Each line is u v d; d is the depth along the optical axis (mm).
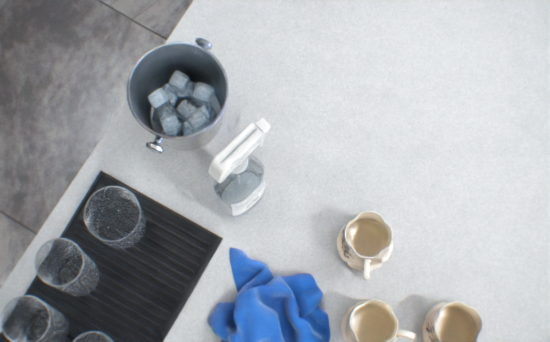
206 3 1723
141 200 1640
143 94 1625
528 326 1596
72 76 2745
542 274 1615
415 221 1635
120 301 1602
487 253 1623
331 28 1712
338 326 1597
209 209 1640
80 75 2745
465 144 1665
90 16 2785
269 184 1650
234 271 1614
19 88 2737
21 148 2699
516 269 1617
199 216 1638
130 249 1622
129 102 1541
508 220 1635
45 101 2729
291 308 1578
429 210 1639
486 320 1598
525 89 1686
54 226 1635
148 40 2768
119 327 1593
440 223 1634
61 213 1639
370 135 1668
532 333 1593
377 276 1615
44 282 1610
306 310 1590
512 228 1632
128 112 1678
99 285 1608
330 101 1682
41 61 2755
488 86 1687
